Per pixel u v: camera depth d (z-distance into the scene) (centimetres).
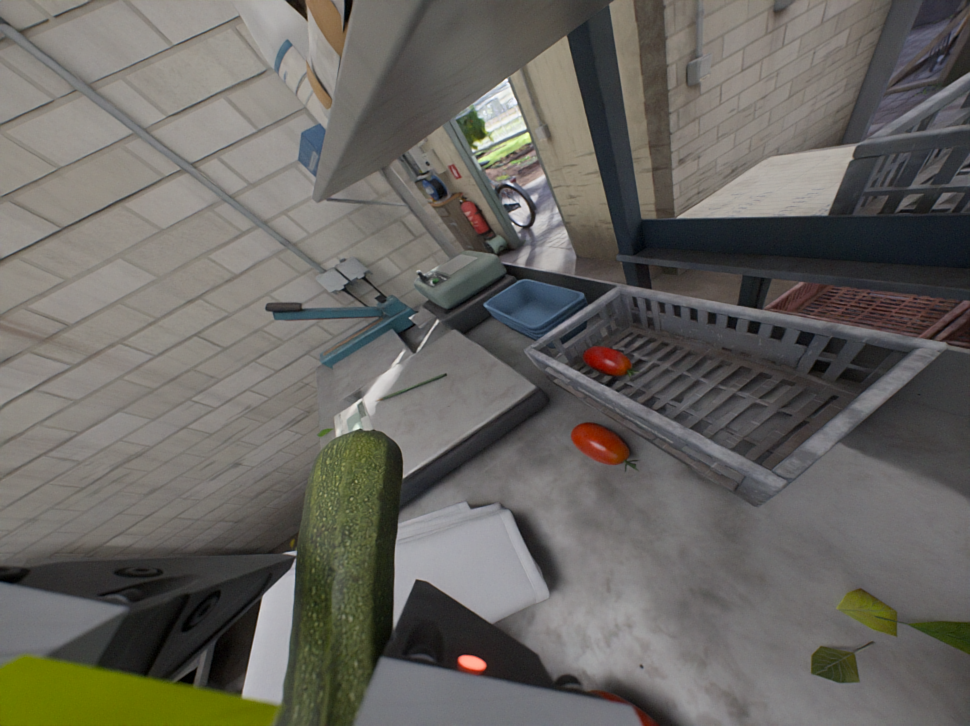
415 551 28.1
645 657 23.1
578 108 144.8
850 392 29.6
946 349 22.6
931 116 27.1
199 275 76.1
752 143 142.7
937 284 24.6
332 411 71.2
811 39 123.8
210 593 6.5
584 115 145.6
